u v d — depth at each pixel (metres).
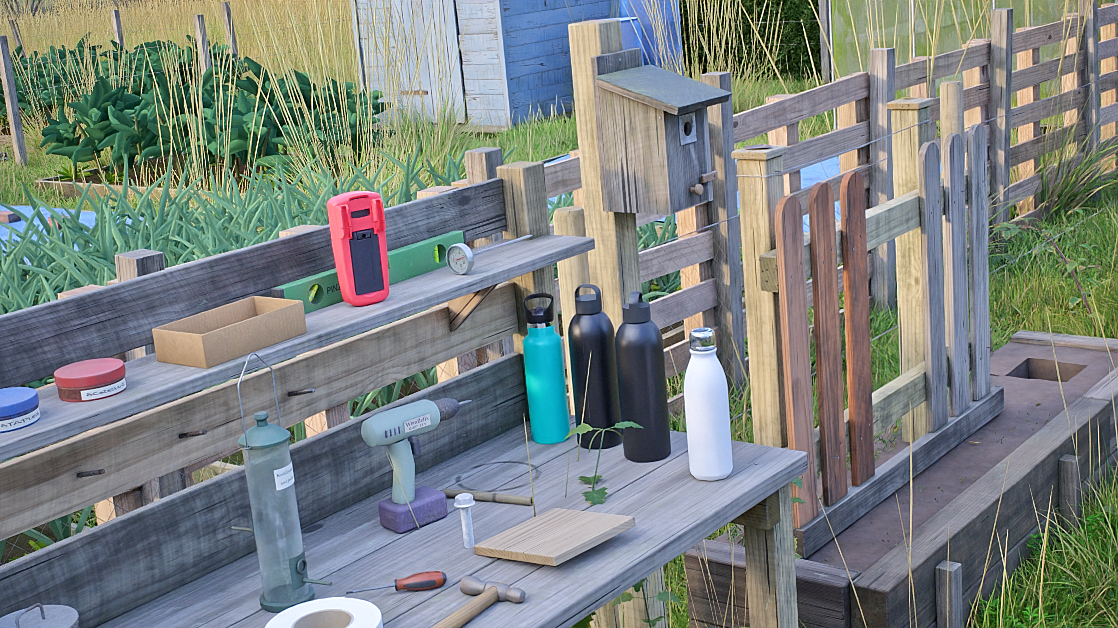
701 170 2.921
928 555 3.331
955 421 3.989
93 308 2.151
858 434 3.577
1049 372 4.685
